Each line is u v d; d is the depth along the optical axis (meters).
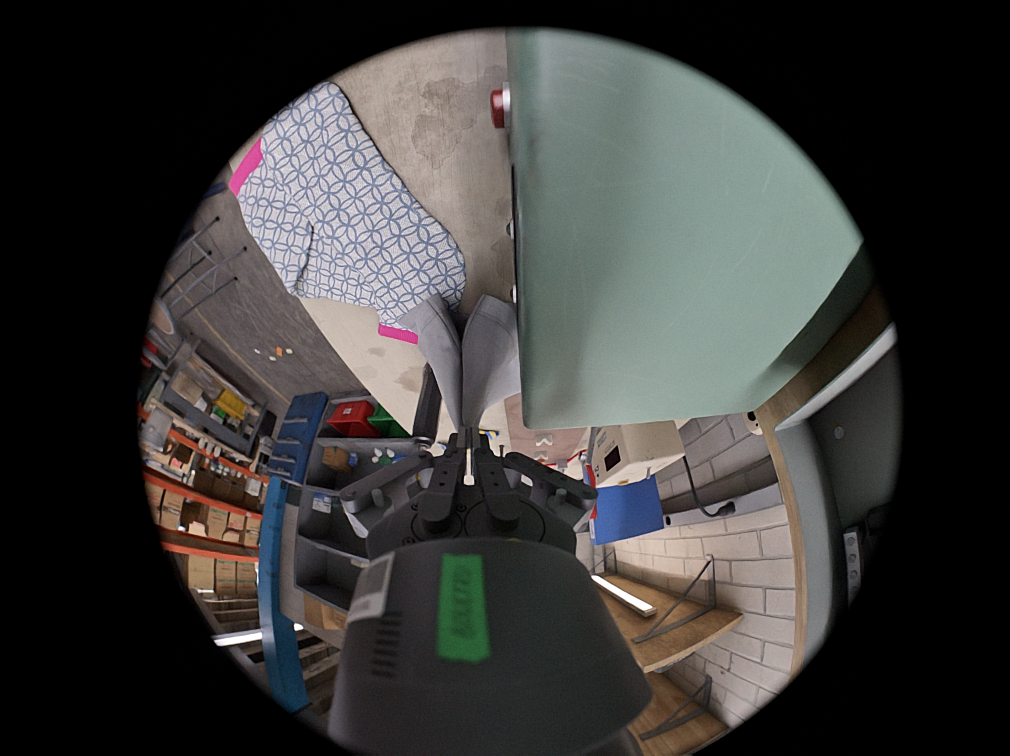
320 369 1.393
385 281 0.159
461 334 0.241
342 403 1.688
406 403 0.371
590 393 0.106
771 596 0.140
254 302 0.658
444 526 0.067
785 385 0.103
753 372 0.089
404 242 0.133
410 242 0.134
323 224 0.091
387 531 0.062
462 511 0.081
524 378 0.098
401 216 0.114
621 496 0.647
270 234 0.067
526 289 0.060
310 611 0.680
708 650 0.214
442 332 0.167
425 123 0.055
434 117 0.052
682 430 0.575
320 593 0.849
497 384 0.272
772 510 0.219
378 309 0.184
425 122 0.054
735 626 0.185
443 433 0.487
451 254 0.156
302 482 1.264
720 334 0.067
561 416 0.125
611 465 0.431
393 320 0.204
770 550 0.193
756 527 0.250
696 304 0.057
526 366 0.090
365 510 0.075
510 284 0.197
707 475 0.449
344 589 1.096
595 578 0.855
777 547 0.178
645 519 0.599
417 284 0.169
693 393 0.109
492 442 0.542
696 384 0.101
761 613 0.140
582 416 0.127
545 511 0.087
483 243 0.157
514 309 0.223
